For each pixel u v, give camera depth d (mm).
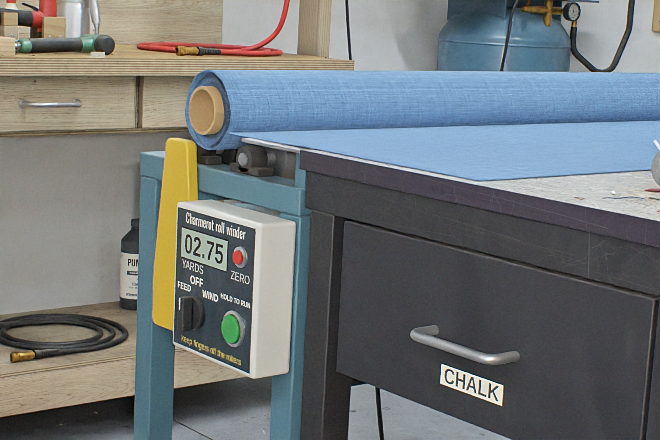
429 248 1349
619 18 4188
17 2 3373
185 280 1632
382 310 1410
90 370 3068
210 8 3737
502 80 1926
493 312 1285
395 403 3573
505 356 1250
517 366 1264
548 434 1239
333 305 1478
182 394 3554
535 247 1232
